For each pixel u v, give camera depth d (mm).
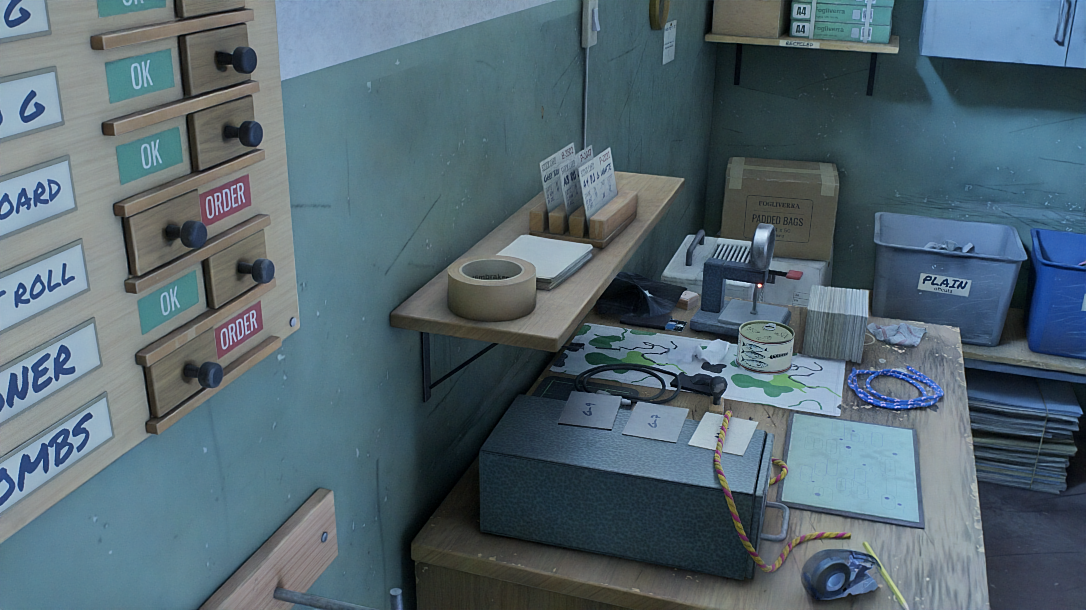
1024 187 3280
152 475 866
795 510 1463
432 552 1372
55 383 721
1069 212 3261
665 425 1411
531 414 1440
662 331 2056
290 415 1076
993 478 3209
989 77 3197
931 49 2931
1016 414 3117
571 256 1428
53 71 679
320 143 1060
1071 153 3196
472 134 1458
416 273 1338
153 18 770
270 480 1054
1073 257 3219
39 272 692
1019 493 3162
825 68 3350
